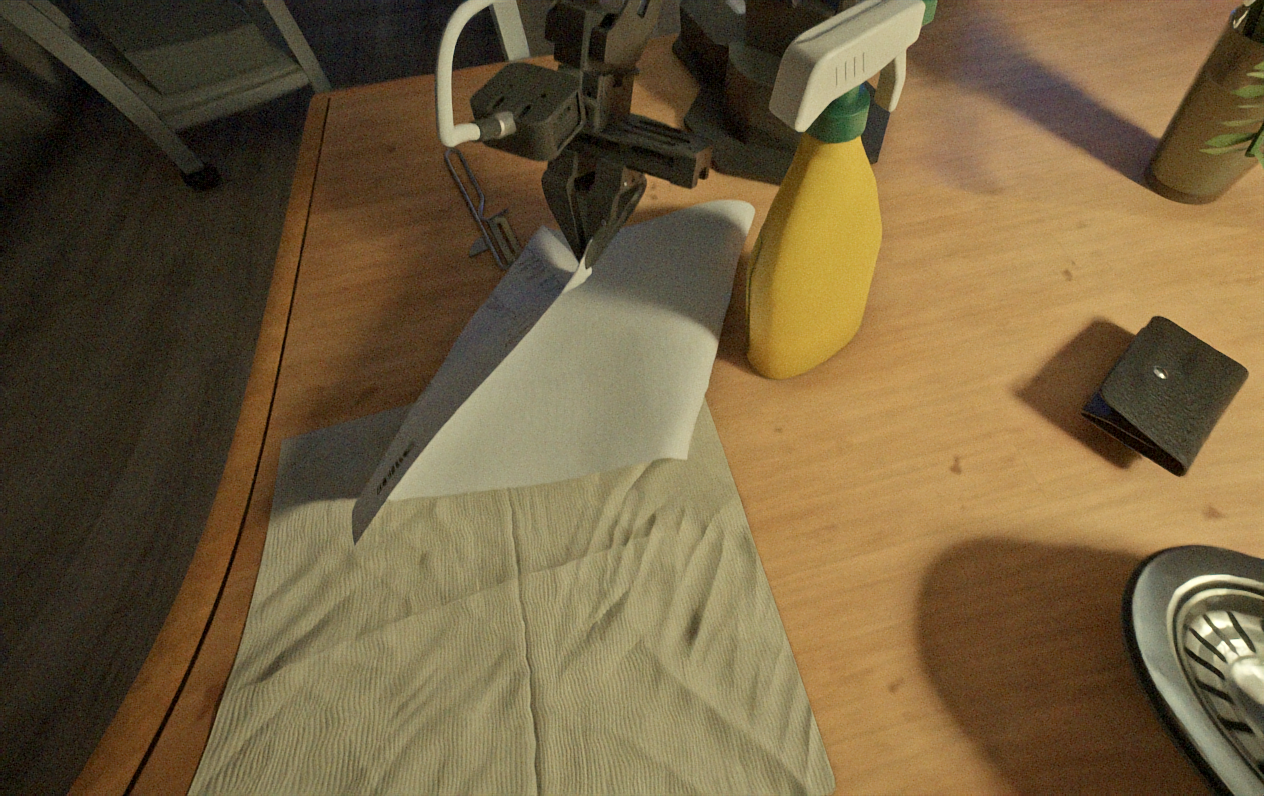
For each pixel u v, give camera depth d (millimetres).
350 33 2282
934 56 785
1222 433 480
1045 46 790
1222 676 351
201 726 400
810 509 452
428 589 428
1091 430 482
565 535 446
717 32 736
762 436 487
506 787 367
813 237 409
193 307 1544
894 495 457
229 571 449
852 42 327
